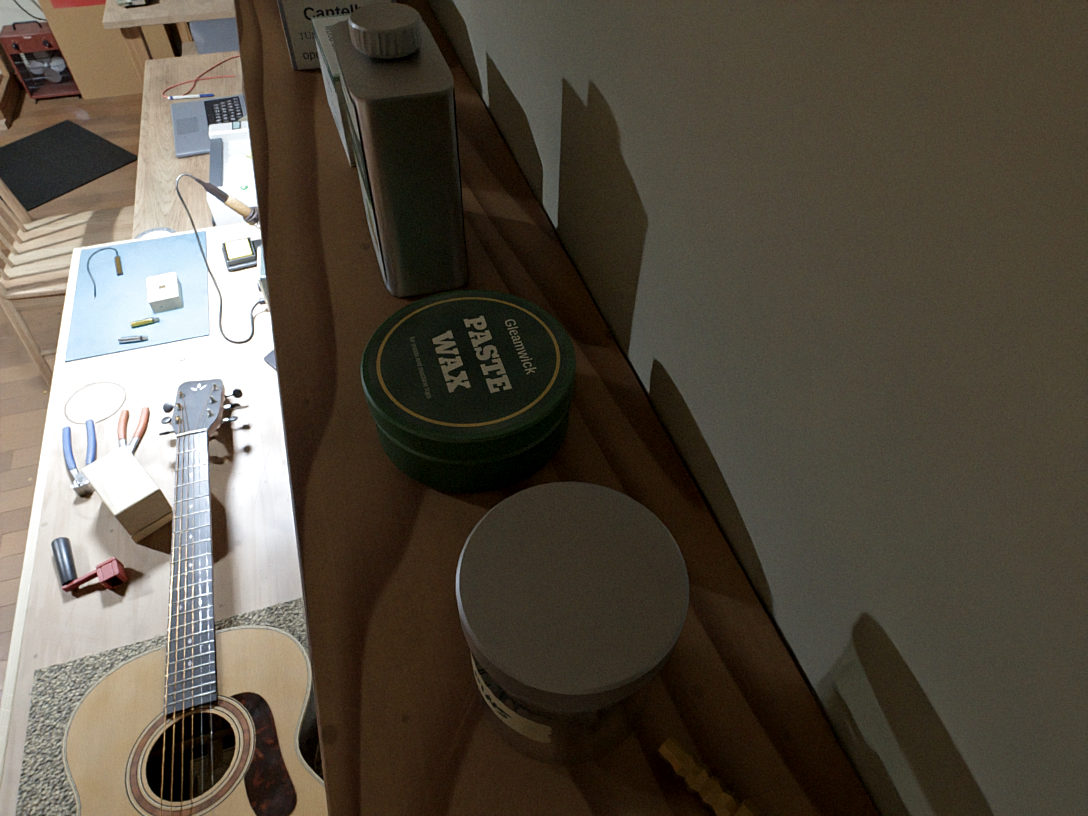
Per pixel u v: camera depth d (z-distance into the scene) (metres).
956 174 0.181
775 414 0.289
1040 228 0.162
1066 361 0.163
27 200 3.246
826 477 0.264
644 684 0.229
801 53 0.226
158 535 1.138
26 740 0.929
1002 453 0.186
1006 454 0.185
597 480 0.374
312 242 0.499
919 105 0.187
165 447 1.252
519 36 0.503
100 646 1.019
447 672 0.307
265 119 0.609
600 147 0.404
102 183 3.364
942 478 0.208
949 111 0.179
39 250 2.304
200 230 1.661
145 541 1.131
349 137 0.546
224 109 2.321
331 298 0.462
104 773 0.822
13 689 0.978
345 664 0.308
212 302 1.500
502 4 0.525
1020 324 0.173
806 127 0.232
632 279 0.402
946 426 0.203
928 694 0.236
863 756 0.282
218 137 1.903
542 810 0.273
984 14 0.164
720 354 0.322
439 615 0.323
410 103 0.374
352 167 0.563
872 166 0.208
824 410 0.256
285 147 0.580
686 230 0.327
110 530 1.142
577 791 0.278
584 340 0.443
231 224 1.680
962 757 0.227
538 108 0.497
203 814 0.795
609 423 0.400
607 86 0.376
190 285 1.529
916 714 0.244
